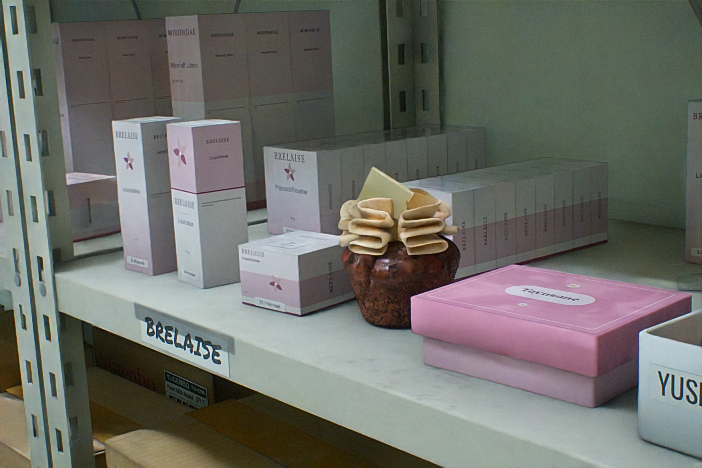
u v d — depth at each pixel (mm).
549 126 1014
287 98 1096
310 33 1107
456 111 1104
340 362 591
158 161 807
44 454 913
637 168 946
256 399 945
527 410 507
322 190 896
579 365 501
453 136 989
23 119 829
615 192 968
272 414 907
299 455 816
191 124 759
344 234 658
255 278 708
